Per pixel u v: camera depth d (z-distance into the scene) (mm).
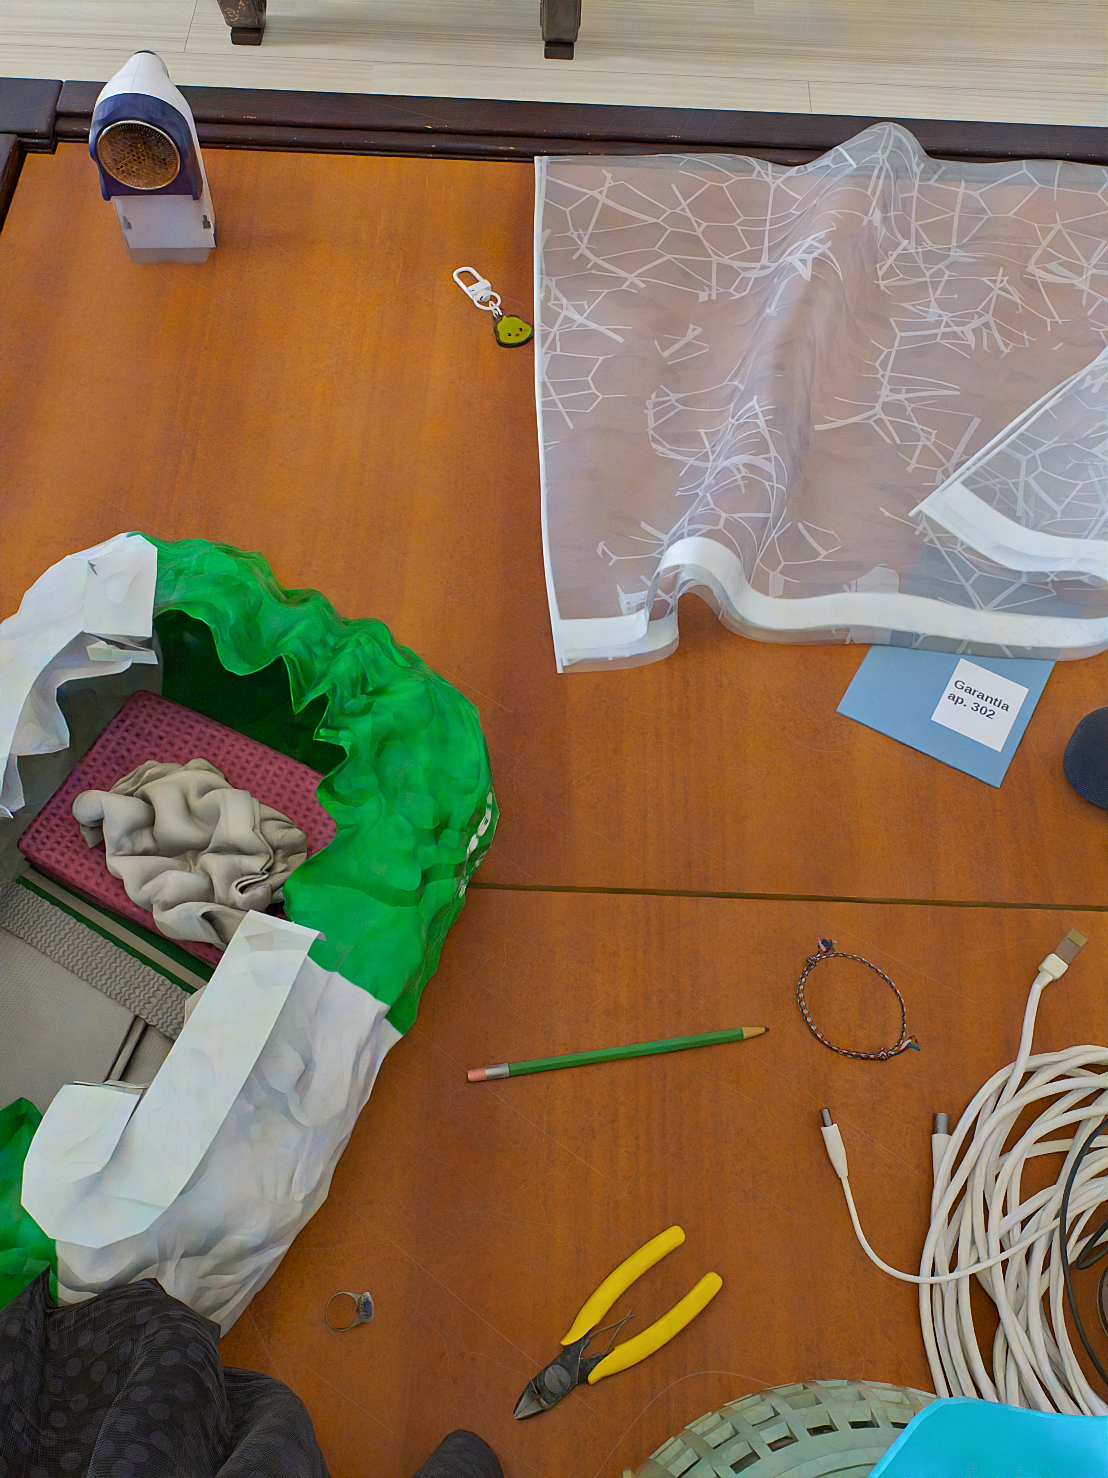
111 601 666
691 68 1717
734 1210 725
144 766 745
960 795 854
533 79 1696
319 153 1141
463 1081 755
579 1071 760
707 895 822
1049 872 830
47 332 1027
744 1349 691
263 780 763
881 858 831
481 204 1113
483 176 1130
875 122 1153
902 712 881
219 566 732
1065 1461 330
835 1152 732
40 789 835
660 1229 719
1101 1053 748
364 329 1039
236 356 1021
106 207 1097
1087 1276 714
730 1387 682
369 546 937
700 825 838
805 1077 762
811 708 883
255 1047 565
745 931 804
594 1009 778
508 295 1062
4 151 1100
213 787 727
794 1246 717
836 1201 729
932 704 885
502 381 1017
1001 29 1778
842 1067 766
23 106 1128
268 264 1071
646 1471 515
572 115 1145
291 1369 680
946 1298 690
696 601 922
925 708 883
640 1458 666
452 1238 714
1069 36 1776
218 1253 601
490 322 1047
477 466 975
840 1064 766
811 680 894
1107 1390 687
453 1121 744
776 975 791
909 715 880
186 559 743
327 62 1700
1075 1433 327
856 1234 721
